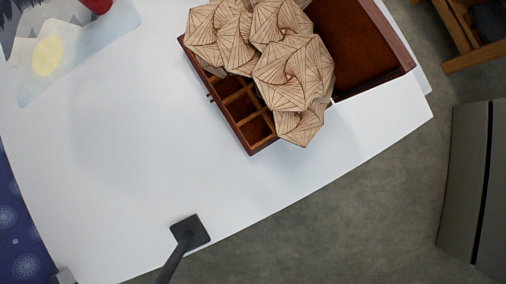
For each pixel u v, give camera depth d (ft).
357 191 3.530
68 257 1.240
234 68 0.819
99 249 1.242
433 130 3.556
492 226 2.479
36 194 1.253
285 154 1.257
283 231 3.515
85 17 1.285
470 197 2.908
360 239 3.504
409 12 3.626
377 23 0.573
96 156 1.260
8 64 1.279
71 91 1.273
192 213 1.249
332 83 1.031
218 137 1.261
